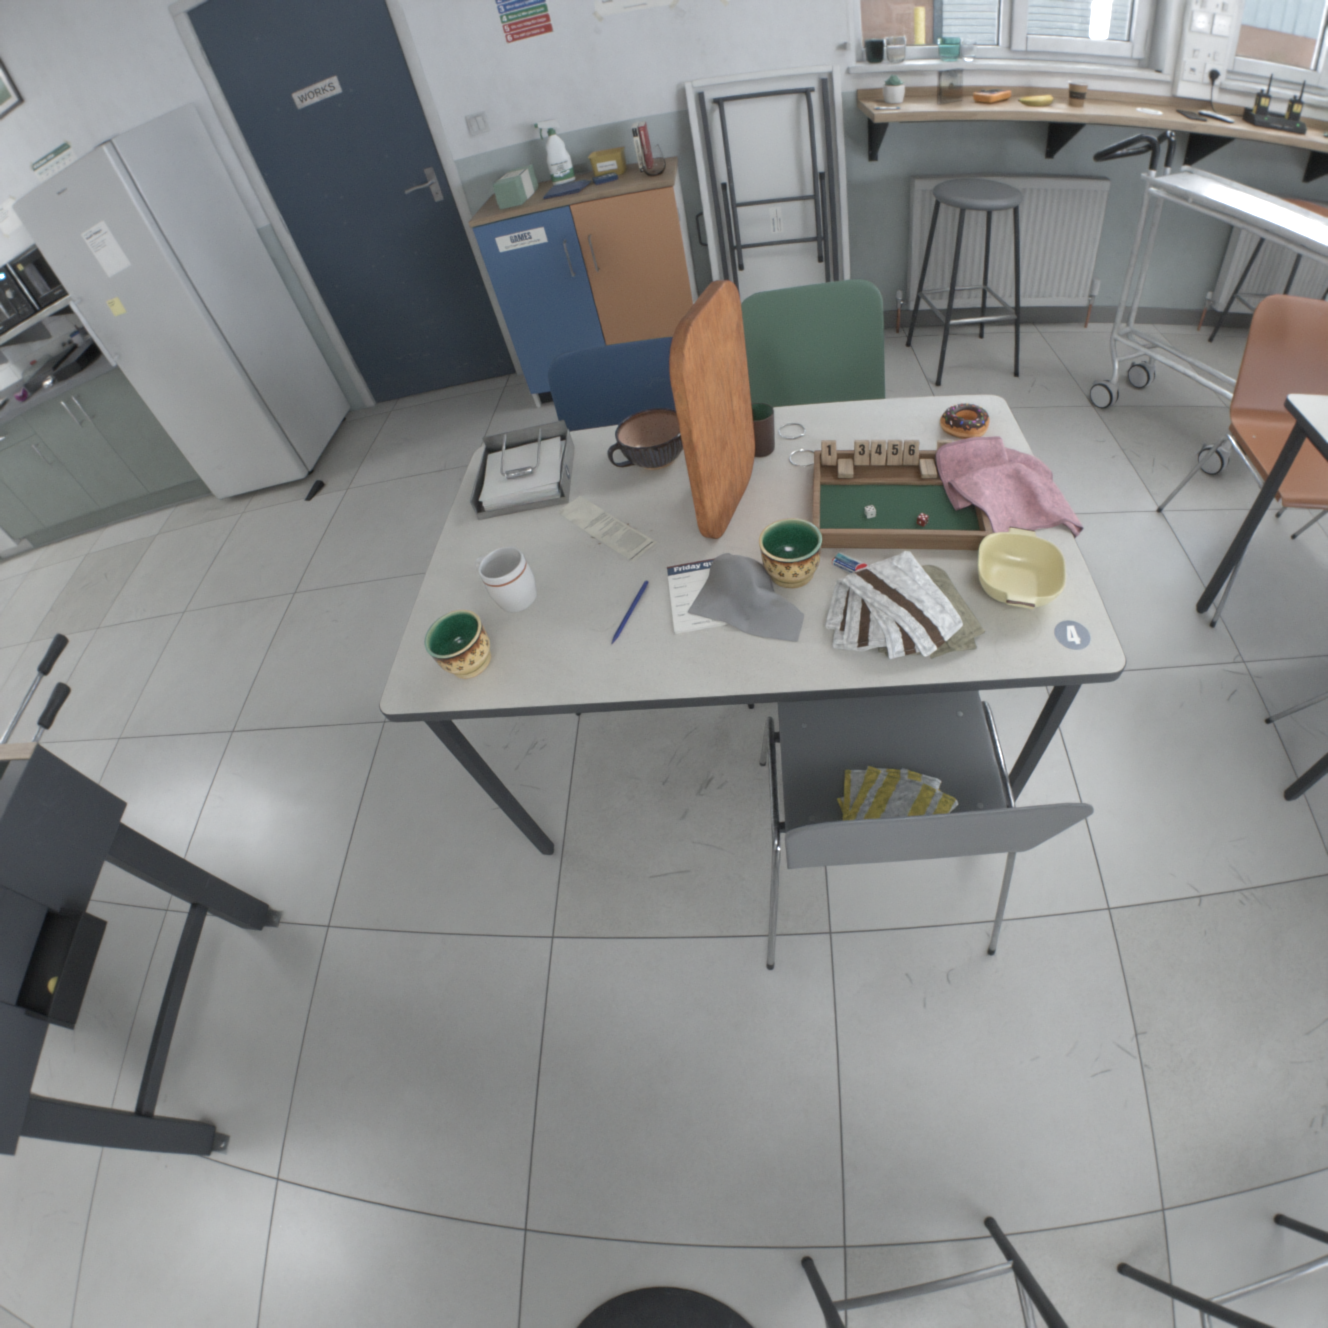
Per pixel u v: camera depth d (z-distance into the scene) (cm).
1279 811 138.8
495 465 136.2
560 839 170.4
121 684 240.8
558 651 108.1
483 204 236.4
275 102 204.1
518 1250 115.4
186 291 212.5
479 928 159.5
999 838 87.4
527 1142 128.7
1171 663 168.8
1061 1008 126.6
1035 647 93.7
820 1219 112.1
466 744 125.2
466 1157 128.0
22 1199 123.8
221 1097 140.2
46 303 227.7
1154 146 163.2
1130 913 134.5
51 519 316.5
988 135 216.7
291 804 190.3
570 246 233.1
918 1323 97.1
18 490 296.1
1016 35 188.7
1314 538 184.5
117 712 231.1
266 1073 143.2
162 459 288.8
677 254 235.8
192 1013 154.6
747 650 102.0
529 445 138.4
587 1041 140.1
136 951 167.8
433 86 207.5
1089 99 195.9
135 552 302.1
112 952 168.5
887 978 137.9
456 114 217.6
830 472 122.0
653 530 121.3
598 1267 112.0
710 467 103.8
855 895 149.9
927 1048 127.8
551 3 184.6
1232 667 164.1
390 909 165.8
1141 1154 106.0
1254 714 154.8
